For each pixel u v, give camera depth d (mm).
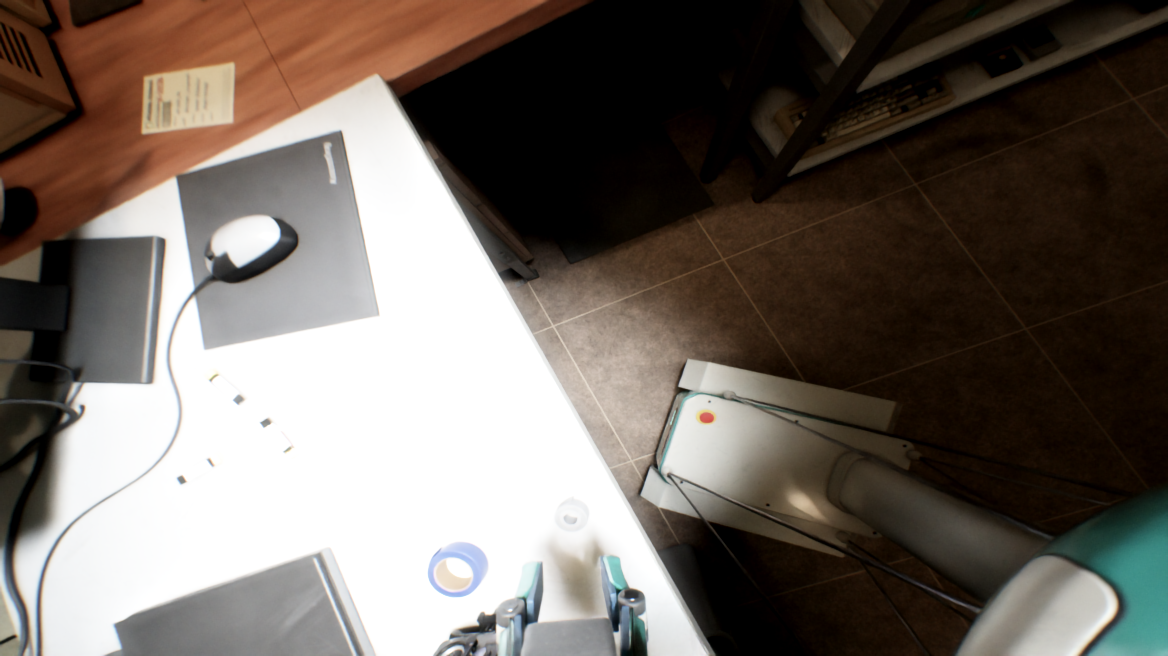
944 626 907
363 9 422
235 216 407
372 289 378
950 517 493
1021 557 400
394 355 373
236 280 394
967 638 163
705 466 800
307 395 385
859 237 984
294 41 434
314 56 429
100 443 421
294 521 380
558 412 345
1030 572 156
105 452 420
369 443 372
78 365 418
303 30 433
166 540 401
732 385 862
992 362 923
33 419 438
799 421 777
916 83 817
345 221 386
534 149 1129
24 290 392
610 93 1103
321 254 388
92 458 422
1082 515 878
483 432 355
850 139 847
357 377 378
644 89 1093
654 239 1065
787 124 853
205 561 392
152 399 414
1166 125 896
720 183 1046
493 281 362
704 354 1026
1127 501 159
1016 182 937
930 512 523
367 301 377
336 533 372
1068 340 902
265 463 388
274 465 387
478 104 1011
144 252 413
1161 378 870
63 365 396
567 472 341
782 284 1006
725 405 801
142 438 413
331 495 375
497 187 1145
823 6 614
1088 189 913
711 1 959
